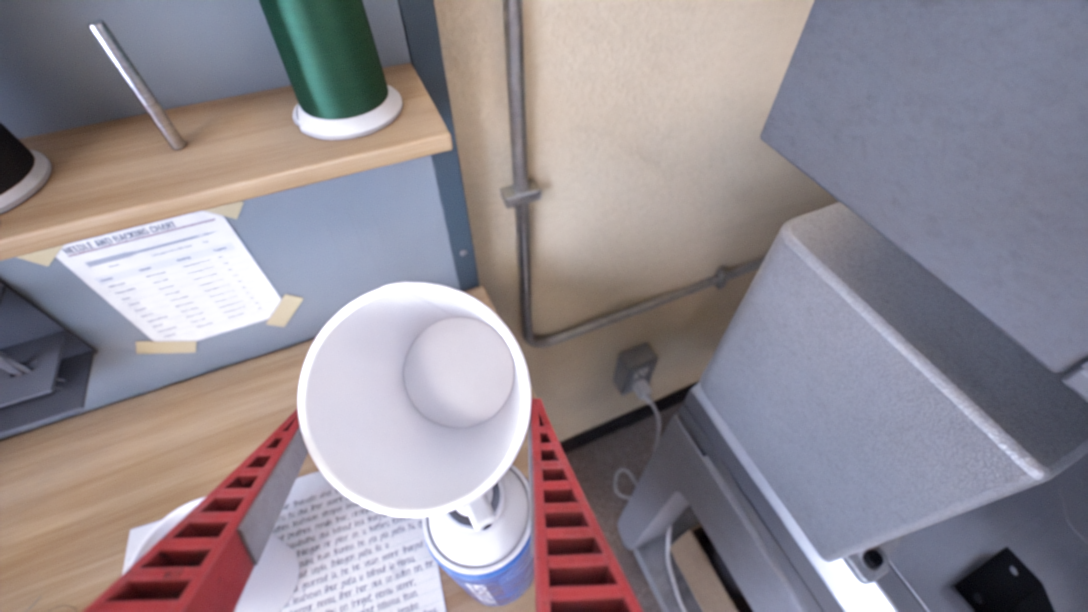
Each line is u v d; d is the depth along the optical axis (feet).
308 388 0.526
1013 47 0.487
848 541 1.196
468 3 1.232
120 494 1.341
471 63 1.351
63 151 0.899
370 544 1.265
